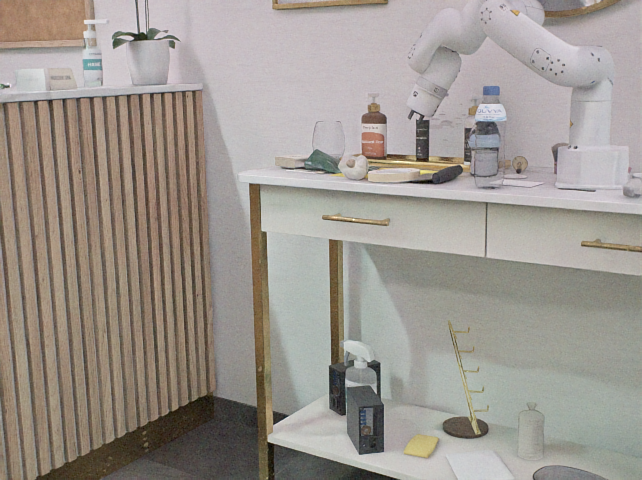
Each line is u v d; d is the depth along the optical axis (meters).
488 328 2.309
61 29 2.988
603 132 1.782
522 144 2.164
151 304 2.613
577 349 2.182
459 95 2.233
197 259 2.738
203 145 2.708
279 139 2.577
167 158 2.589
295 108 2.525
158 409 2.680
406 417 2.348
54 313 2.302
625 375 2.127
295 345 2.688
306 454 2.635
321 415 2.372
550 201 1.683
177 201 2.661
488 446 2.167
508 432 2.245
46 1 3.003
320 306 2.606
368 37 2.349
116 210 2.435
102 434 2.497
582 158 1.774
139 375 2.576
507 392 2.313
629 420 2.142
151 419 2.640
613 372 2.142
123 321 2.500
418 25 2.261
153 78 2.567
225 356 2.862
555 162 1.998
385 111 2.361
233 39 2.604
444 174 1.886
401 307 2.448
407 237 1.911
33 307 2.233
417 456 2.121
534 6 1.853
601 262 1.682
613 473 2.019
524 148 2.163
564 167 1.807
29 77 2.251
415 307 2.422
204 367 2.820
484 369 2.338
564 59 1.692
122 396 2.527
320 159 2.105
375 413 2.168
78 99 2.297
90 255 2.384
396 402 2.450
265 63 2.555
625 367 2.123
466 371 2.231
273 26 2.515
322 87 2.460
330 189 1.964
